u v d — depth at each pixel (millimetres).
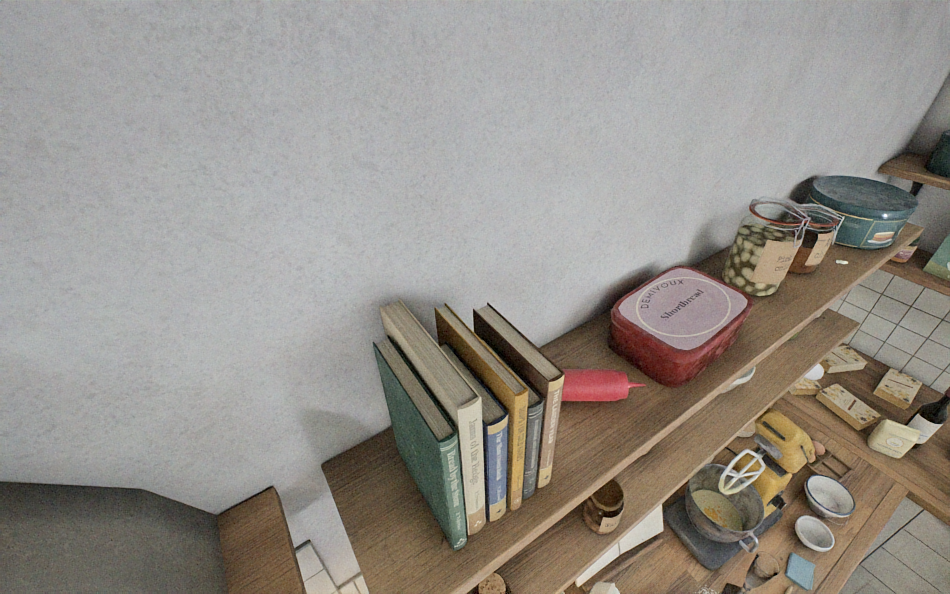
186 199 384
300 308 502
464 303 657
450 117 492
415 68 442
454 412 416
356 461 649
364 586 886
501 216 612
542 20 498
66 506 428
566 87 566
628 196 764
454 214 563
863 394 1811
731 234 1101
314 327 525
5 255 334
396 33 416
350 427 647
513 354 525
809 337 1333
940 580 1516
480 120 516
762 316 893
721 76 748
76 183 337
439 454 418
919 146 1611
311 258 479
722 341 763
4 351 363
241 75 363
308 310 509
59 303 368
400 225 524
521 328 775
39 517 405
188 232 397
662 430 680
